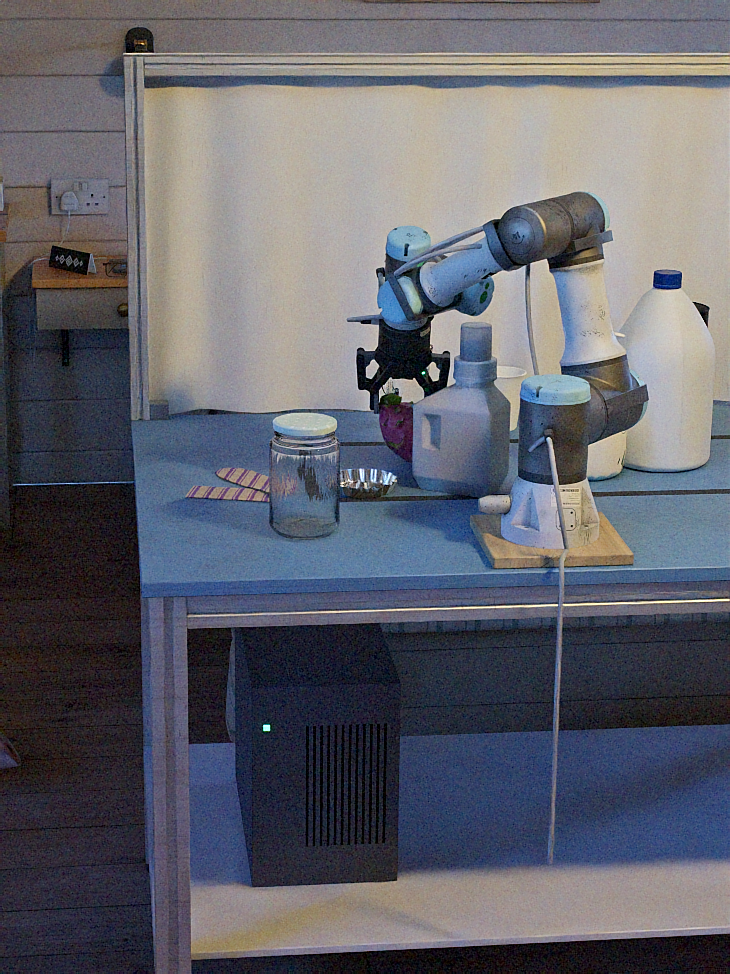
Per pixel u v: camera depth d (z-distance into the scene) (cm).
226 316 342.8
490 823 327.4
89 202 554.7
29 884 356.9
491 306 347.7
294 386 347.5
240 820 327.4
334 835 305.5
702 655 399.4
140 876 360.1
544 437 272.7
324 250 341.6
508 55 333.0
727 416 347.6
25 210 556.4
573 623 388.4
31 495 568.0
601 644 396.2
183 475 311.7
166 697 273.6
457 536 285.8
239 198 336.8
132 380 338.7
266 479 309.4
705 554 279.8
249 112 333.0
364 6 552.6
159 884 279.8
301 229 340.1
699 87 341.5
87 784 394.9
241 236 338.5
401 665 392.2
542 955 336.2
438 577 271.1
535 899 304.0
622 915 299.8
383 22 554.3
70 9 543.4
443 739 357.9
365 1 549.6
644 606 276.7
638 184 344.0
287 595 270.4
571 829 325.7
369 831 305.9
